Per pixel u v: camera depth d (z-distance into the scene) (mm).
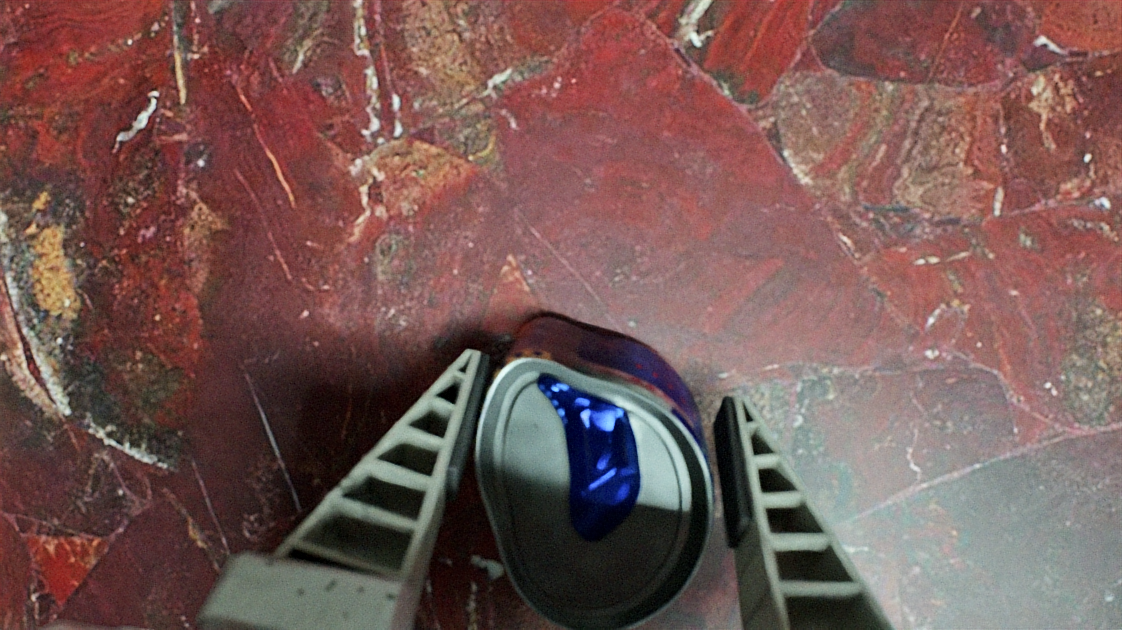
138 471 160
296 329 159
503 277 158
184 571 160
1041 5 154
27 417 161
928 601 155
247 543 160
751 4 156
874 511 155
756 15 156
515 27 157
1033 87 154
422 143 158
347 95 159
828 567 112
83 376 161
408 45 158
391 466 111
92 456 161
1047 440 154
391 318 158
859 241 155
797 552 113
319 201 159
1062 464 154
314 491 159
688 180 156
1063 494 154
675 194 156
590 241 157
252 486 160
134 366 160
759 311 156
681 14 156
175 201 160
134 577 161
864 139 155
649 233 157
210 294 160
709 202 156
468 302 158
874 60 155
